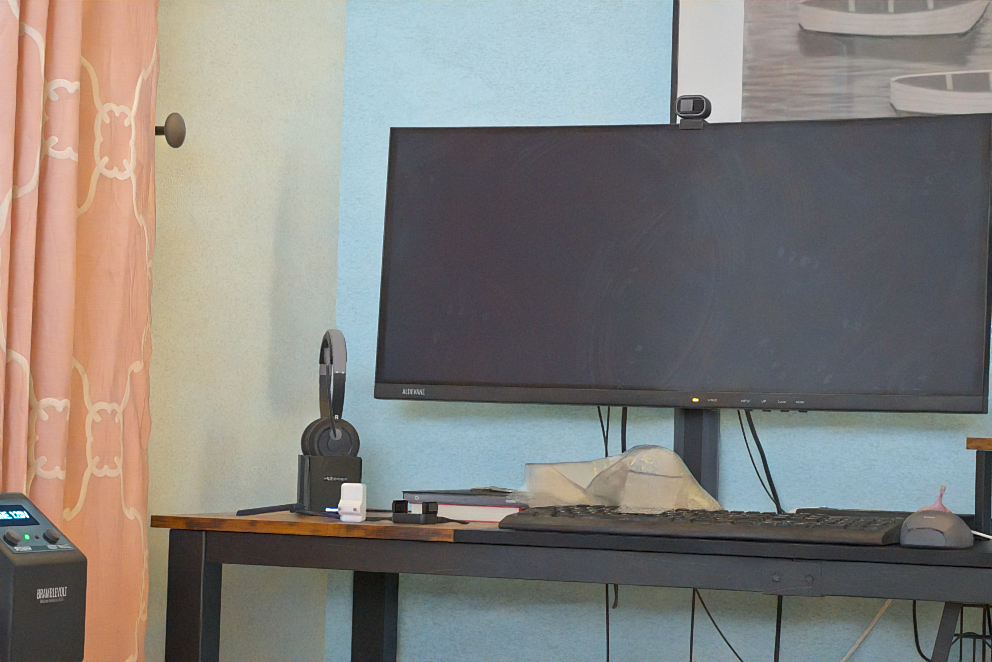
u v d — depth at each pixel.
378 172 3.652
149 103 2.929
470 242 3.321
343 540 2.925
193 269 3.264
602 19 3.532
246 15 3.394
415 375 3.324
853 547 2.681
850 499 3.361
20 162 2.597
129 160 2.872
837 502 3.367
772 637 3.391
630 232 3.245
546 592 3.519
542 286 3.281
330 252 3.646
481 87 3.597
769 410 3.150
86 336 2.826
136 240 2.890
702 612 3.431
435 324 3.323
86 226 2.825
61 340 2.660
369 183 3.657
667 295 3.216
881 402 3.078
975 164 3.059
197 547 2.993
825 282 3.130
